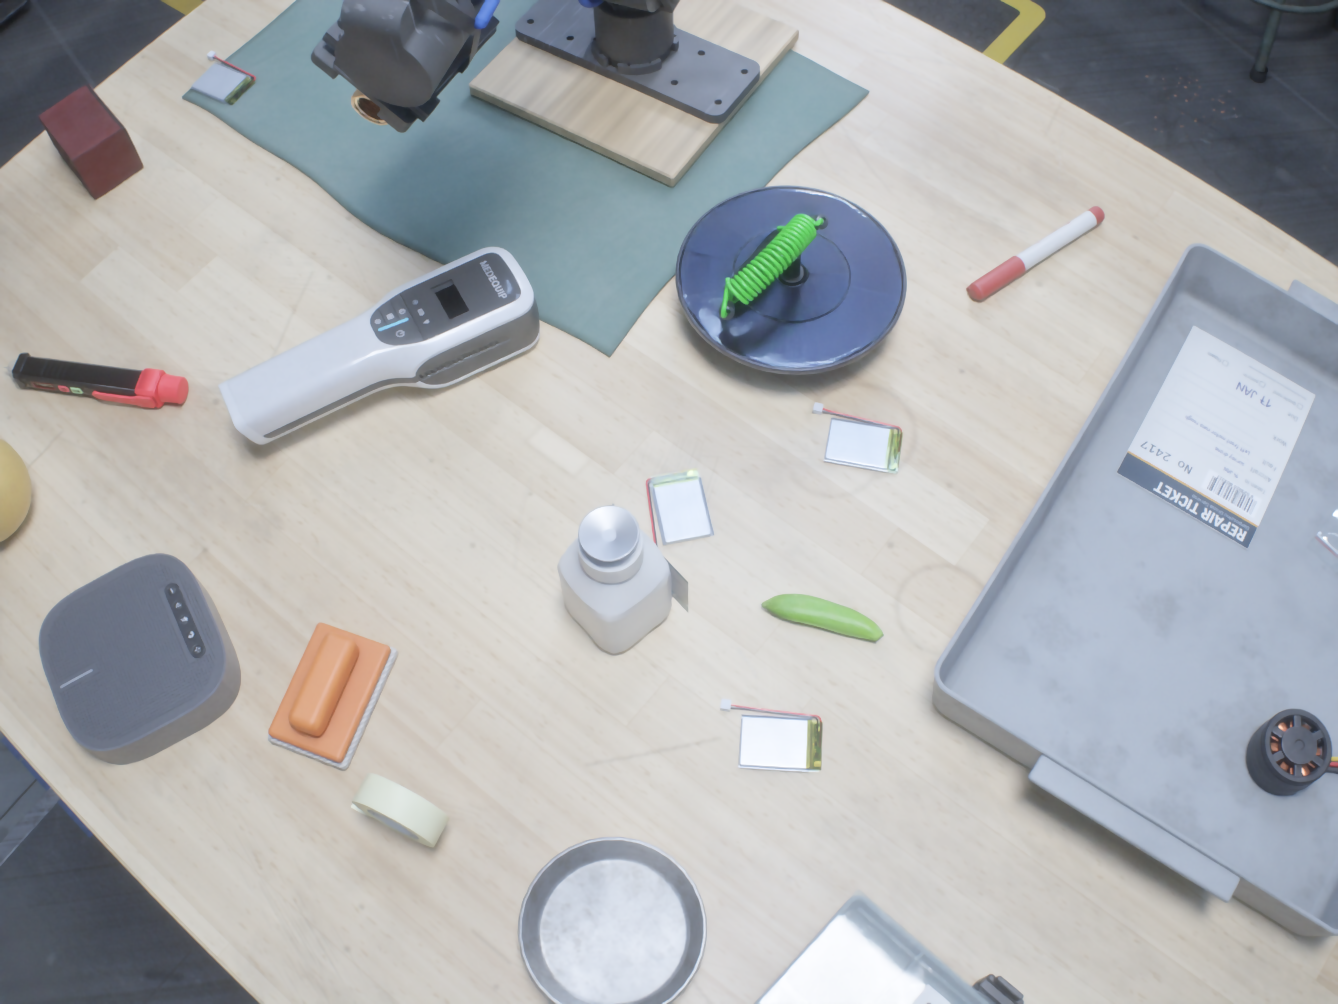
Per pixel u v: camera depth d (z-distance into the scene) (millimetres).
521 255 956
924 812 769
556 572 846
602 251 956
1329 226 2026
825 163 991
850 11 1068
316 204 989
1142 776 769
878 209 970
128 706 778
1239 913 731
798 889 751
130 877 1606
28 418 911
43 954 1559
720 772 784
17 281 969
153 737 776
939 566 840
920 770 781
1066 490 855
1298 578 823
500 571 847
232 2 1102
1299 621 810
